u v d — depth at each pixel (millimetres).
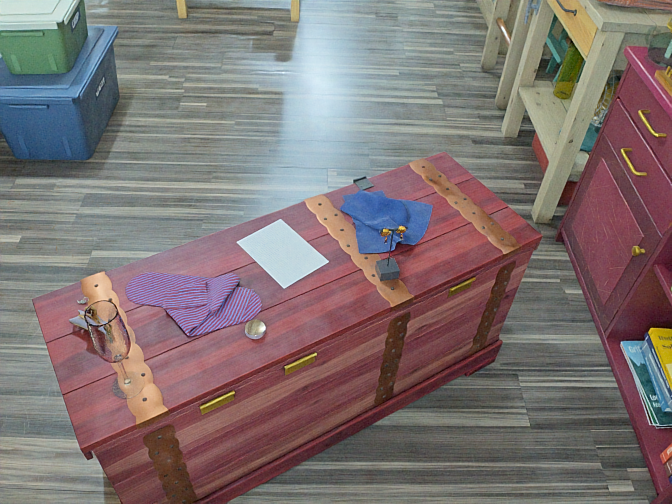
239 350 1157
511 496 1500
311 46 3137
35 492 1447
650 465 1500
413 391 1589
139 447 1089
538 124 2249
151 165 2374
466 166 2462
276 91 2804
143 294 1240
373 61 3052
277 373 1179
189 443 1175
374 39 3227
